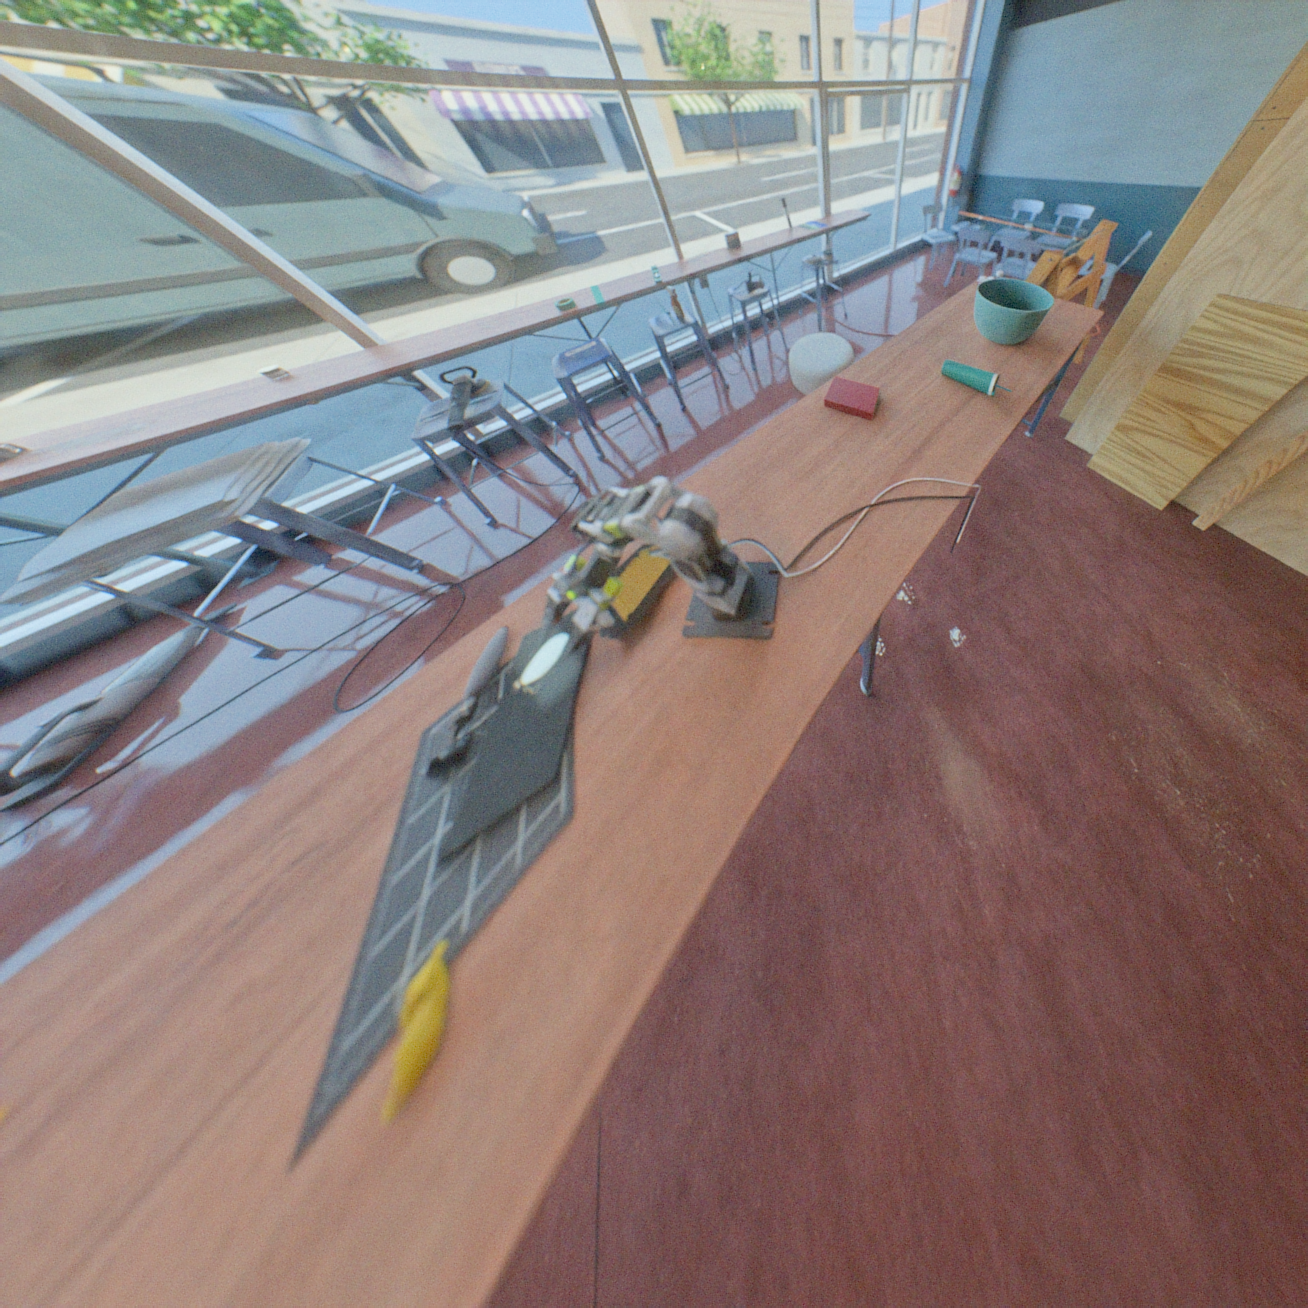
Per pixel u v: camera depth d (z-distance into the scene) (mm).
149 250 3388
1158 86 3323
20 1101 519
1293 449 1436
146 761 1437
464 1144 447
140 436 1378
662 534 526
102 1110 503
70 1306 450
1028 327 1343
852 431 1118
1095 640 1404
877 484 957
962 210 4771
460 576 1753
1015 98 4204
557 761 601
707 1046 936
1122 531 1717
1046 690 1301
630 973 486
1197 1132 885
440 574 1772
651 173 2291
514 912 524
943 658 1368
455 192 4890
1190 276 1493
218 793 1342
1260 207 1310
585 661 702
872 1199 847
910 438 1081
